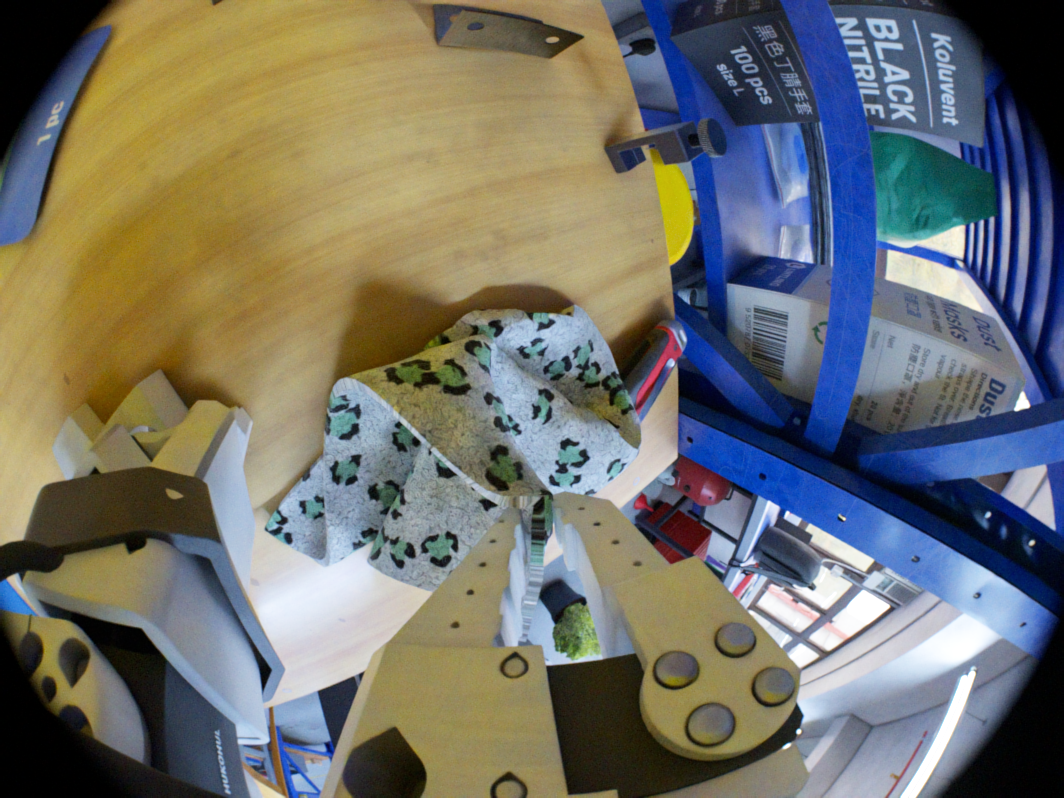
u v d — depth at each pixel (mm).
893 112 70
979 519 73
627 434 173
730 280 258
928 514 97
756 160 237
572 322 156
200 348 85
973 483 81
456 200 122
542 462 153
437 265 129
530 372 163
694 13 115
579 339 167
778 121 168
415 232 119
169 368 78
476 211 129
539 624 2065
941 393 110
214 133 57
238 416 94
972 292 296
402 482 140
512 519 94
